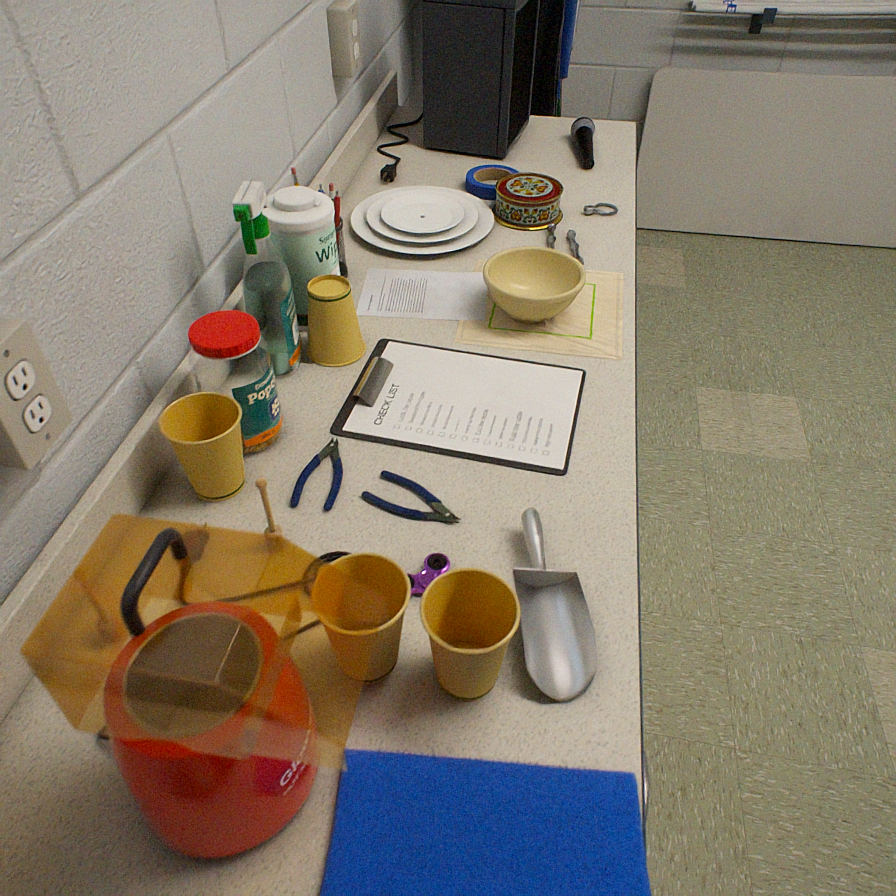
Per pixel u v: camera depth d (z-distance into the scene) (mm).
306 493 915
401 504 903
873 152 2922
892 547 1966
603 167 1619
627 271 1307
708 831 1455
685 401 2389
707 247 3111
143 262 899
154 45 870
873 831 1465
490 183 1560
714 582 1876
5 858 624
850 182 2989
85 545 791
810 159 2968
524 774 667
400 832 631
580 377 1081
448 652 649
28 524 757
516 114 1655
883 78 2795
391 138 1726
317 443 981
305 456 963
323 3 1384
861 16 2739
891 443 2255
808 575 1897
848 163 2955
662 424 2307
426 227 1381
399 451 971
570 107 3099
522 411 1025
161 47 884
